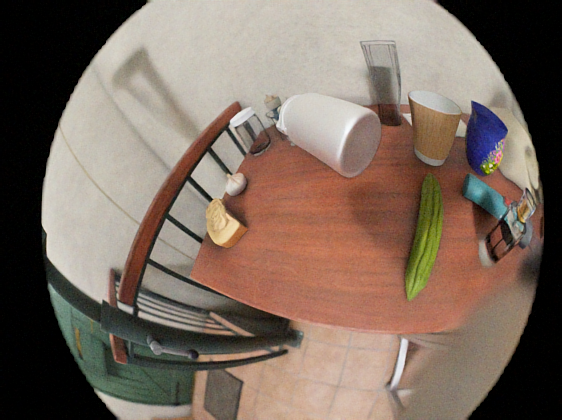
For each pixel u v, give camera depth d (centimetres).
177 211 99.5
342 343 73.4
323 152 19.0
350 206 23.8
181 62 29.7
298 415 53.8
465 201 14.6
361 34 19.7
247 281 24.5
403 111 30.7
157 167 81.0
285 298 20.7
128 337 13.5
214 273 28.3
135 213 68.2
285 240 25.6
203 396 73.4
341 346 72.7
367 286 17.2
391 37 16.6
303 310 18.9
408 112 29.7
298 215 27.0
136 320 17.5
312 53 29.0
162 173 85.4
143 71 26.1
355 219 22.4
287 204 29.4
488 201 10.0
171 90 40.2
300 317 18.6
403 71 24.1
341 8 13.9
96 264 37.7
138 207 70.1
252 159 44.8
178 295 95.4
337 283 19.0
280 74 36.7
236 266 27.0
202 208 121.0
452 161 18.4
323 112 16.9
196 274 30.5
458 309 9.8
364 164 21.2
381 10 9.9
